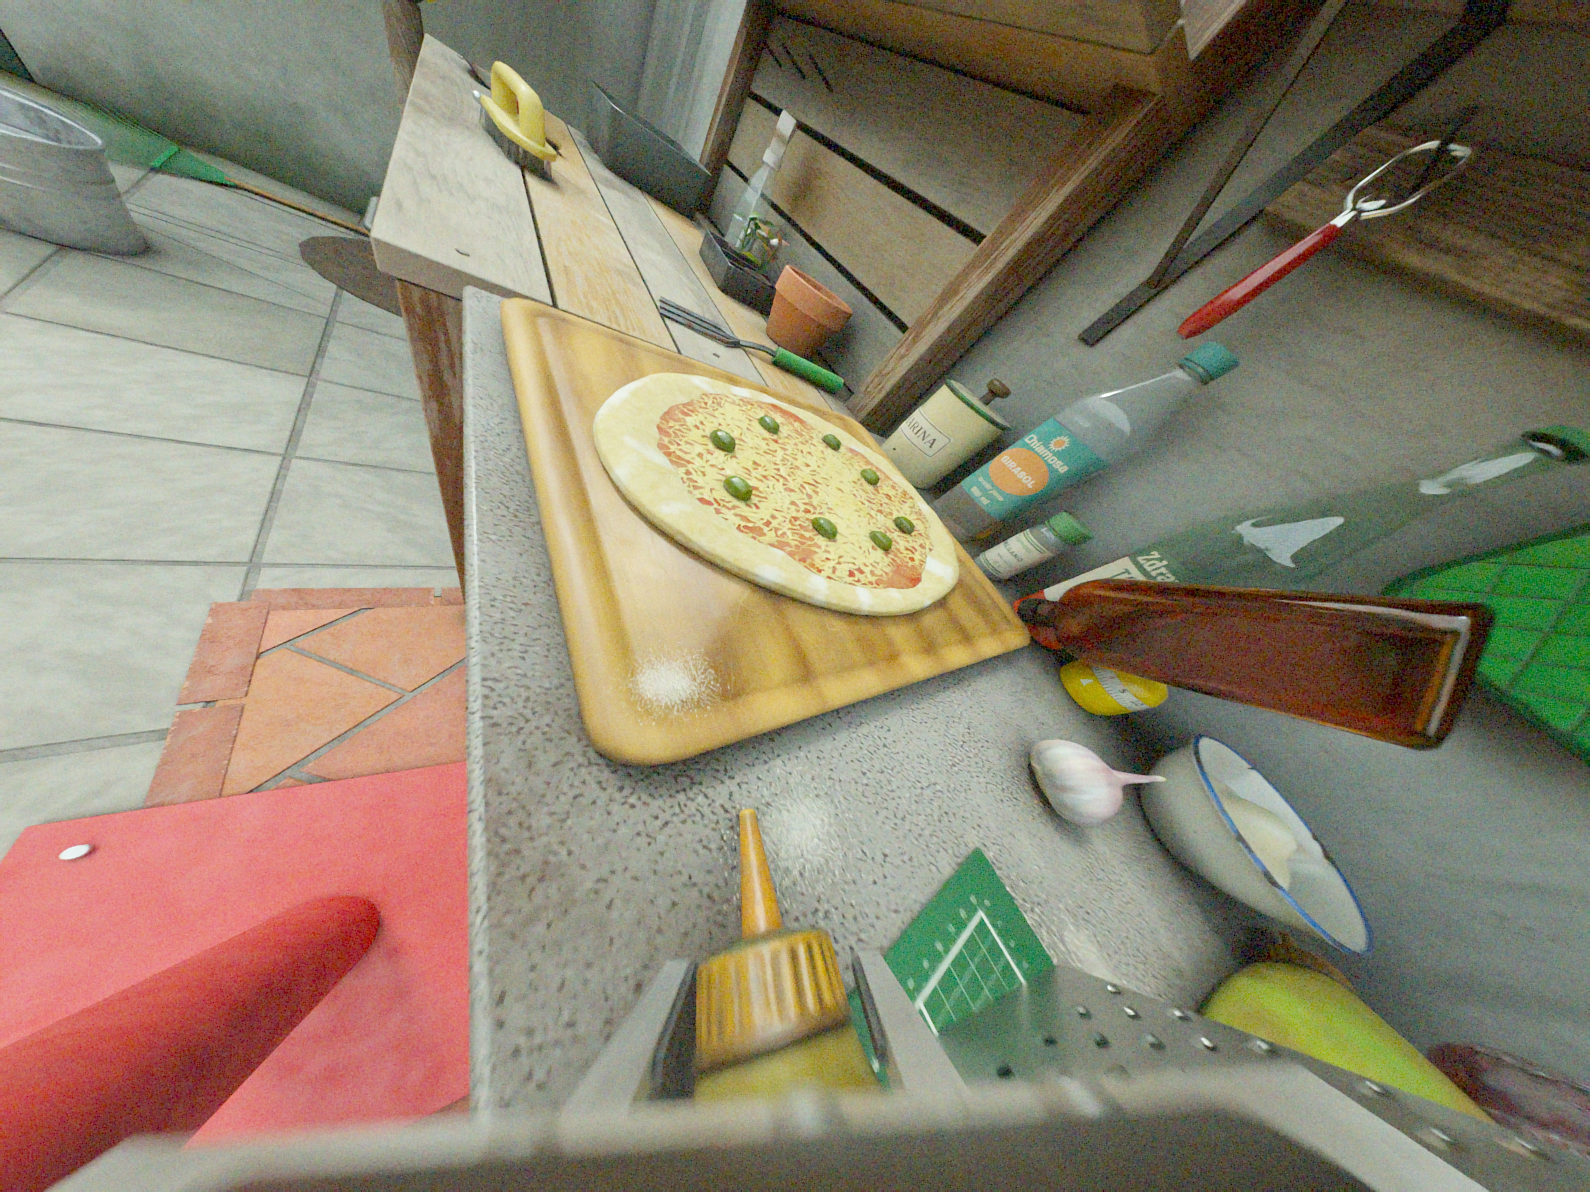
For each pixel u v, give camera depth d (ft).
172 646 2.025
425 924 1.865
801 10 2.199
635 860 0.405
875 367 1.962
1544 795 0.788
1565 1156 0.283
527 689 0.451
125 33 3.680
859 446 1.248
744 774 0.518
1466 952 0.860
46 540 2.029
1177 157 1.160
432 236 0.992
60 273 2.847
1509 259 0.761
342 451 3.088
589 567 0.517
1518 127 0.781
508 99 1.690
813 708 0.561
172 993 0.862
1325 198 0.923
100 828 1.602
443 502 1.657
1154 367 1.219
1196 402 1.151
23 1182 0.493
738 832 0.471
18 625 1.826
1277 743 1.057
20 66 3.691
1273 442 1.041
